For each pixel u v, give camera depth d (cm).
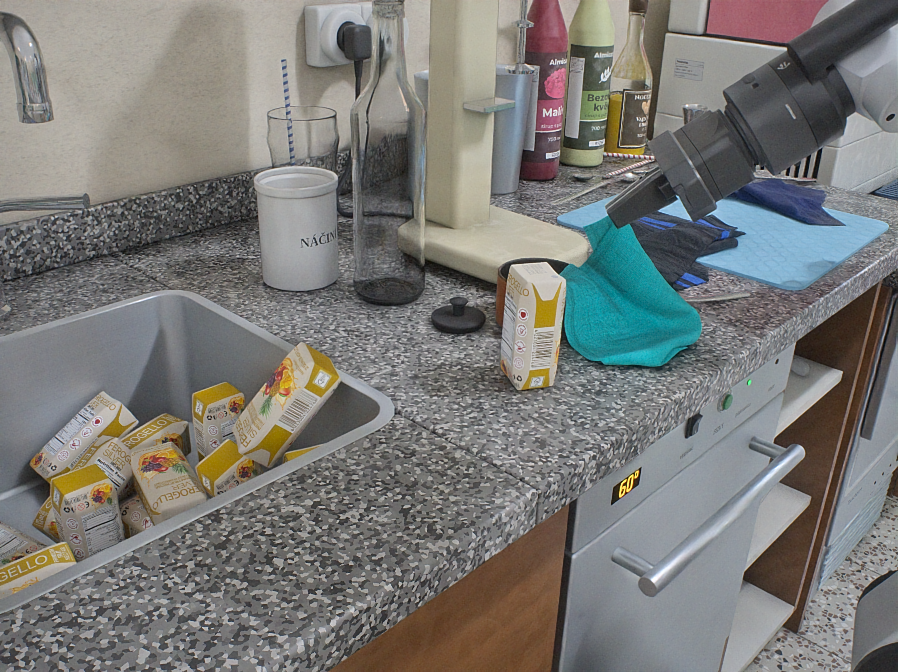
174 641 48.1
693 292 95.0
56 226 95.4
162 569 53.3
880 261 106.0
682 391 75.1
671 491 94.5
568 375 77.2
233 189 110.7
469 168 99.5
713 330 86.4
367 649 61.6
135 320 89.8
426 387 74.7
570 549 82.0
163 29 98.5
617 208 79.1
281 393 72.0
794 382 137.8
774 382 107.7
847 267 103.2
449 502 60.2
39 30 88.8
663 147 78.3
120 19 94.5
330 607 50.8
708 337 84.9
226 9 103.4
